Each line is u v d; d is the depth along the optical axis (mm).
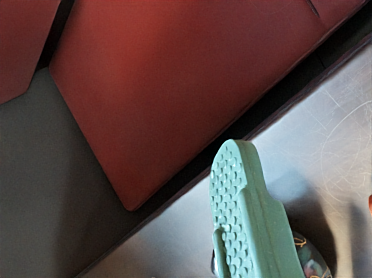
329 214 339
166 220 493
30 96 1053
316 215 347
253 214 122
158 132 866
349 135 303
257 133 361
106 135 998
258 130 363
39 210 951
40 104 1063
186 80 761
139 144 923
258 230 119
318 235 353
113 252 611
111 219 1065
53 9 798
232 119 744
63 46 994
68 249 959
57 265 928
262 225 120
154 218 510
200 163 1370
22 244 896
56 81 1073
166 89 805
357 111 293
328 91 302
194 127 794
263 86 670
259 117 1218
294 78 1099
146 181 961
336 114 304
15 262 873
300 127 328
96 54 912
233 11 642
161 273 542
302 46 599
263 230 119
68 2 927
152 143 891
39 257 909
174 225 486
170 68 778
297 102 324
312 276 321
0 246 866
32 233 920
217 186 151
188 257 490
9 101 1010
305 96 317
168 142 857
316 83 312
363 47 278
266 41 624
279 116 340
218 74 706
